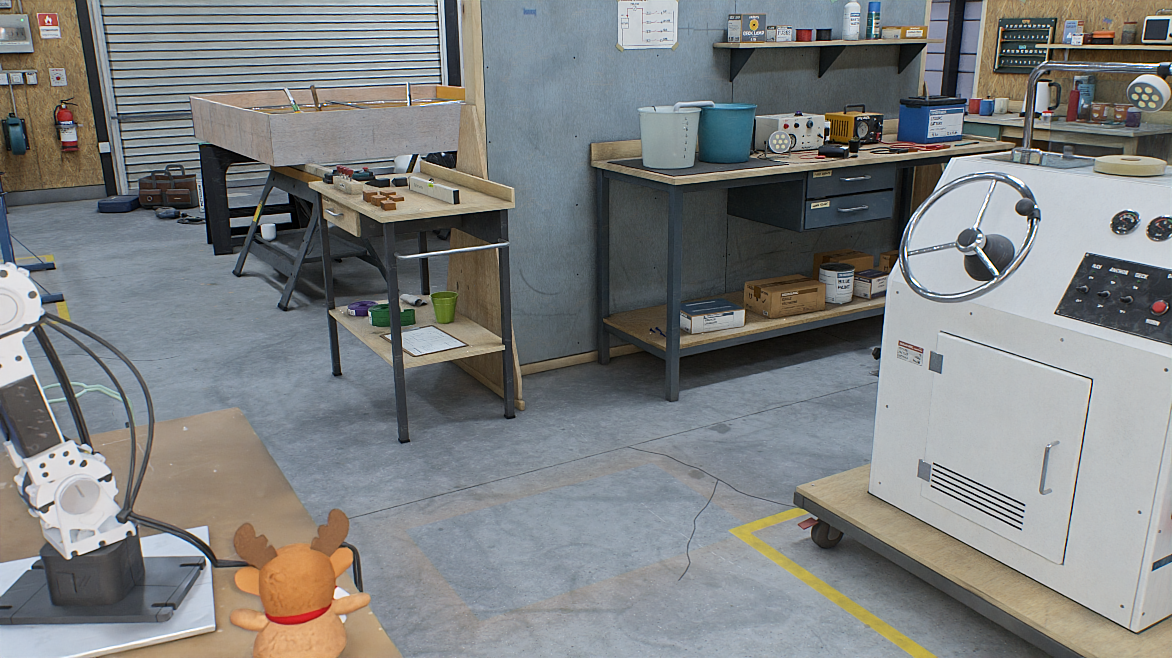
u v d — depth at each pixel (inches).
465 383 161.35
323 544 39.36
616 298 170.05
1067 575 87.46
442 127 228.12
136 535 45.28
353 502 121.43
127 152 340.92
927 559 94.33
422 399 154.65
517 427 143.49
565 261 162.77
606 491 123.55
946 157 170.13
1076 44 218.24
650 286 173.12
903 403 101.13
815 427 142.31
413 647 92.97
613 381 161.51
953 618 96.54
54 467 41.03
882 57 186.91
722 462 131.33
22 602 43.77
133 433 43.85
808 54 177.51
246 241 233.05
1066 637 82.20
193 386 161.38
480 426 144.00
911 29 180.28
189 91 345.73
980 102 233.88
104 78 330.38
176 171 350.63
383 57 377.54
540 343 164.52
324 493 123.86
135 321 197.61
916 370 98.87
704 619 96.83
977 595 89.66
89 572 43.00
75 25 324.25
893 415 102.63
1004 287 89.60
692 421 144.94
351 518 117.49
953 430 95.31
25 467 42.38
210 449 61.27
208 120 249.35
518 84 150.07
